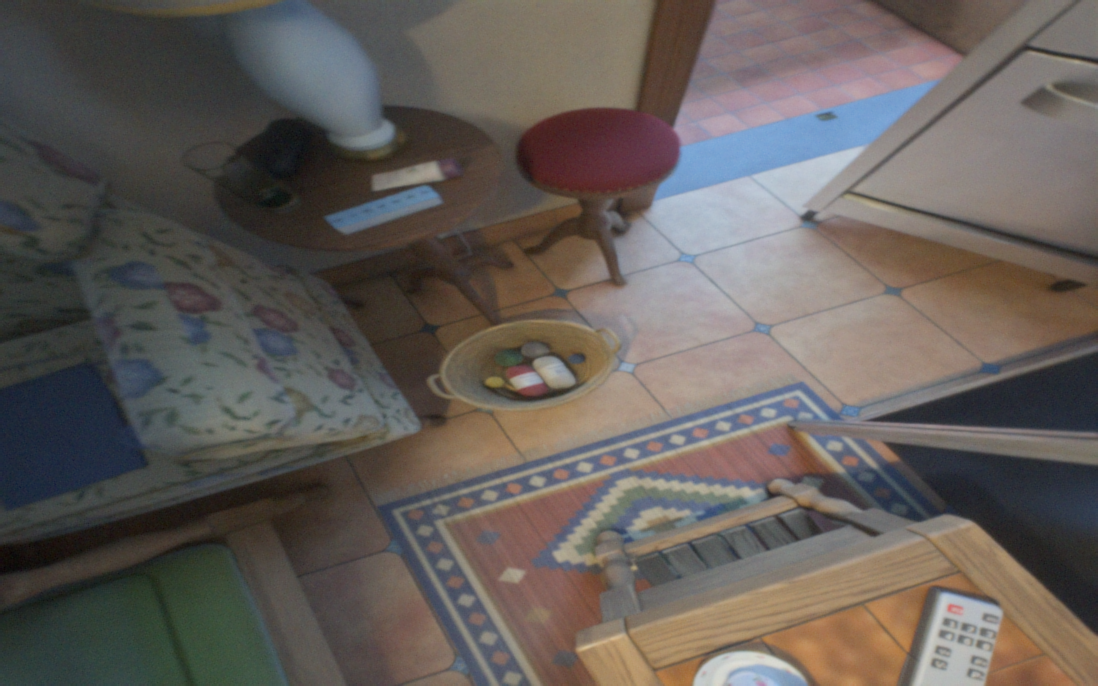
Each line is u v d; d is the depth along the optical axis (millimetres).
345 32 391
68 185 430
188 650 514
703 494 913
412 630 855
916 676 412
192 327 419
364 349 808
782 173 1216
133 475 525
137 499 539
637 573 866
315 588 892
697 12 607
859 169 876
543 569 877
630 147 644
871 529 563
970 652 413
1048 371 750
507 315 1099
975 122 691
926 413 735
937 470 701
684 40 650
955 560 462
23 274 531
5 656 494
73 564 490
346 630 861
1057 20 530
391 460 980
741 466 930
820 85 1331
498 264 1050
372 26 506
